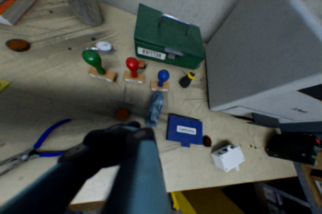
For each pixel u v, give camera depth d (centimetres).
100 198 14.9
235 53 22.3
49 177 5.1
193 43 26.9
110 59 23.6
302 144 25.7
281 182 102.9
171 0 29.1
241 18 22.6
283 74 13.3
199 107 27.5
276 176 28.0
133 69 18.2
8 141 13.9
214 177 21.9
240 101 19.4
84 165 6.9
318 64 10.6
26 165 13.6
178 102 25.8
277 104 19.1
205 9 30.7
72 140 16.2
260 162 27.8
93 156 7.5
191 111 26.1
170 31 25.3
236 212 35.7
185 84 25.8
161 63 28.6
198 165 21.6
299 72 11.9
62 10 24.0
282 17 14.7
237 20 23.7
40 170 13.9
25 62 17.8
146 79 25.0
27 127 15.0
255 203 101.3
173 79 28.0
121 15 30.1
